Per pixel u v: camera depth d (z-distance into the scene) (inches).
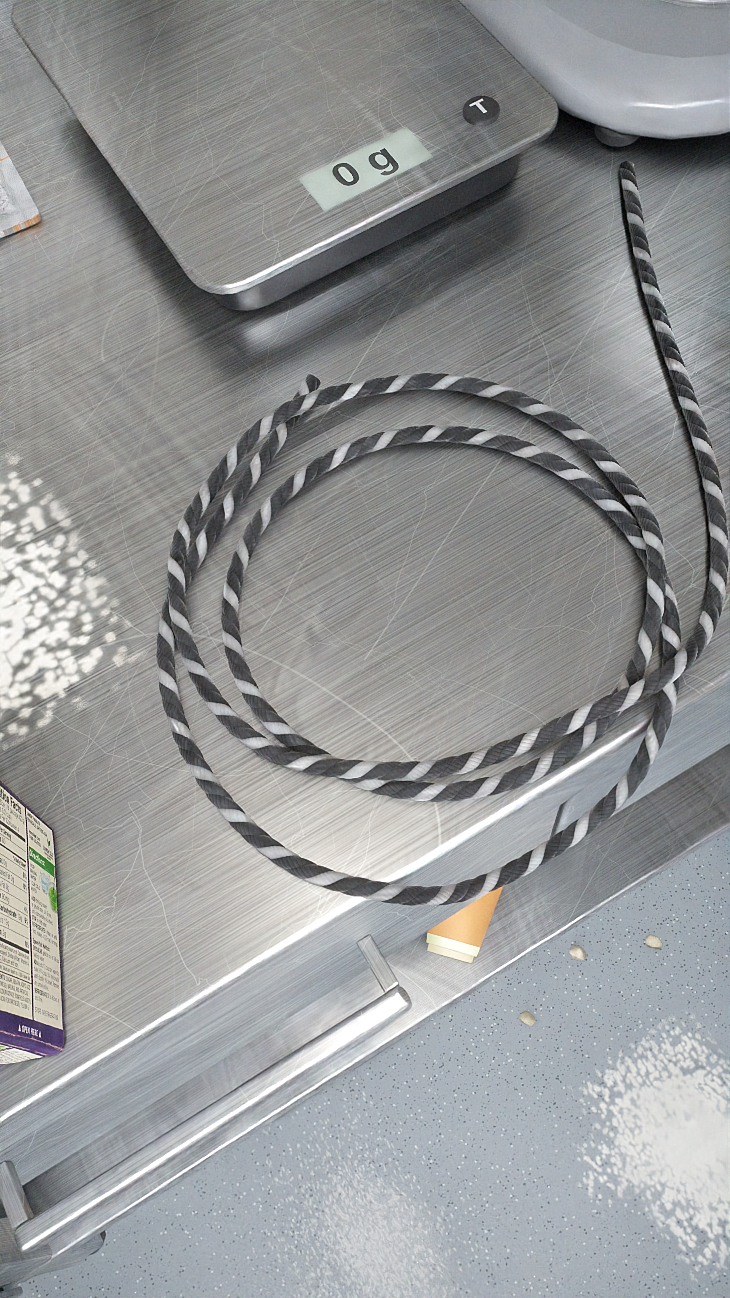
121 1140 41.01
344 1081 48.73
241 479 19.57
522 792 17.14
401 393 20.51
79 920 16.74
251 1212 46.81
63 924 16.73
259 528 19.14
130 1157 19.56
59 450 20.46
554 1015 49.33
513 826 17.87
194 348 21.27
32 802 17.59
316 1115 48.23
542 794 17.21
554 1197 46.32
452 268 21.70
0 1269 35.18
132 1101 21.61
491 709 17.75
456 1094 48.22
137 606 18.96
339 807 17.22
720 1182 46.11
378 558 19.06
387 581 18.86
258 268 19.95
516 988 49.92
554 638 18.21
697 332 20.65
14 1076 15.86
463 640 18.30
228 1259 46.14
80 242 22.62
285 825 17.16
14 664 18.64
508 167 21.91
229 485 19.89
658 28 22.01
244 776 17.54
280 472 19.94
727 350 20.44
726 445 19.57
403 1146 47.49
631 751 18.09
